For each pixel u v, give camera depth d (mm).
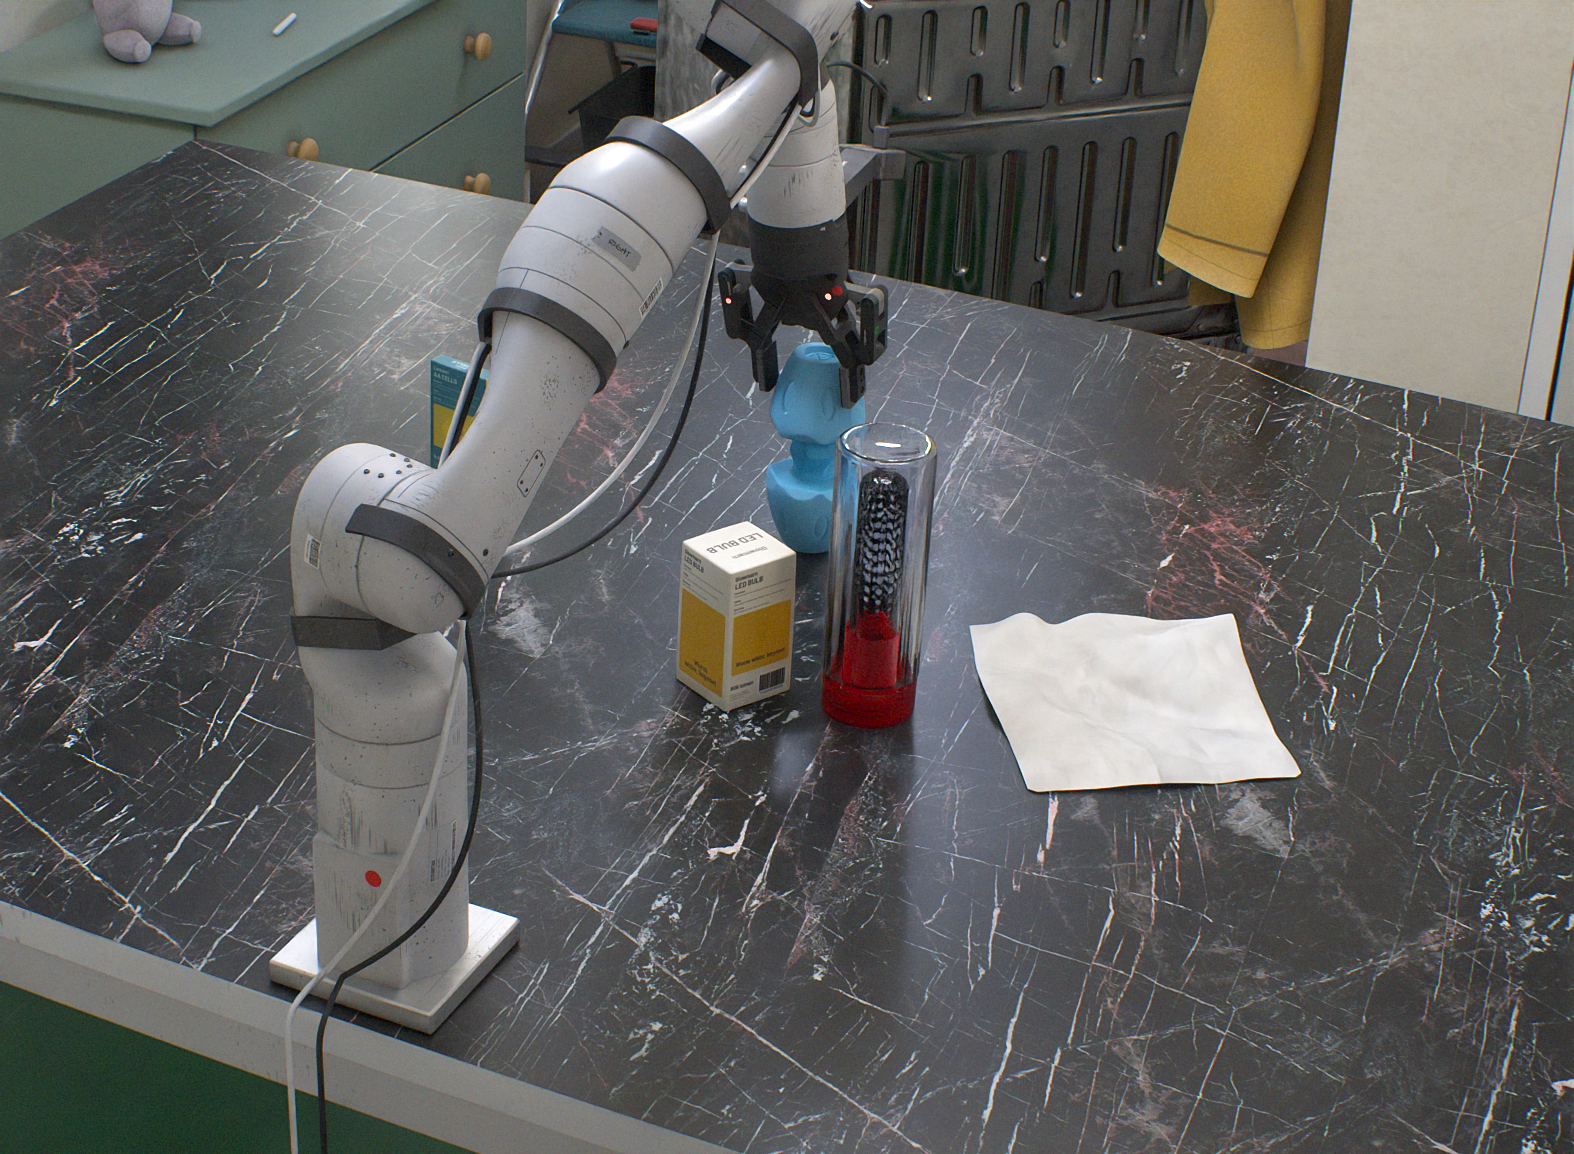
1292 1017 1756
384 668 1651
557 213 1651
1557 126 2631
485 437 1601
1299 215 2860
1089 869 1899
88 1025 2687
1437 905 1873
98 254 2806
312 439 2443
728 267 2203
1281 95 2777
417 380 2561
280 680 2077
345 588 1607
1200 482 2441
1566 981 1797
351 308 2704
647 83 5295
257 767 1969
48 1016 2696
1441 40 2640
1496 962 1815
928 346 2678
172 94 3415
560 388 1631
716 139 1675
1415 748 2055
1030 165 3960
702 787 1973
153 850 1871
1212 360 2680
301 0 3783
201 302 2704
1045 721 2042
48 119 3475
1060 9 3876
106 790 1933
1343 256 2770
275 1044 1766
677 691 2088
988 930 1832
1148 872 1898
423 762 1660
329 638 1633
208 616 2158
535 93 4946
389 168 3881
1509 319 2731
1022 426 2527
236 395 2518
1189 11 3966
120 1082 2612
